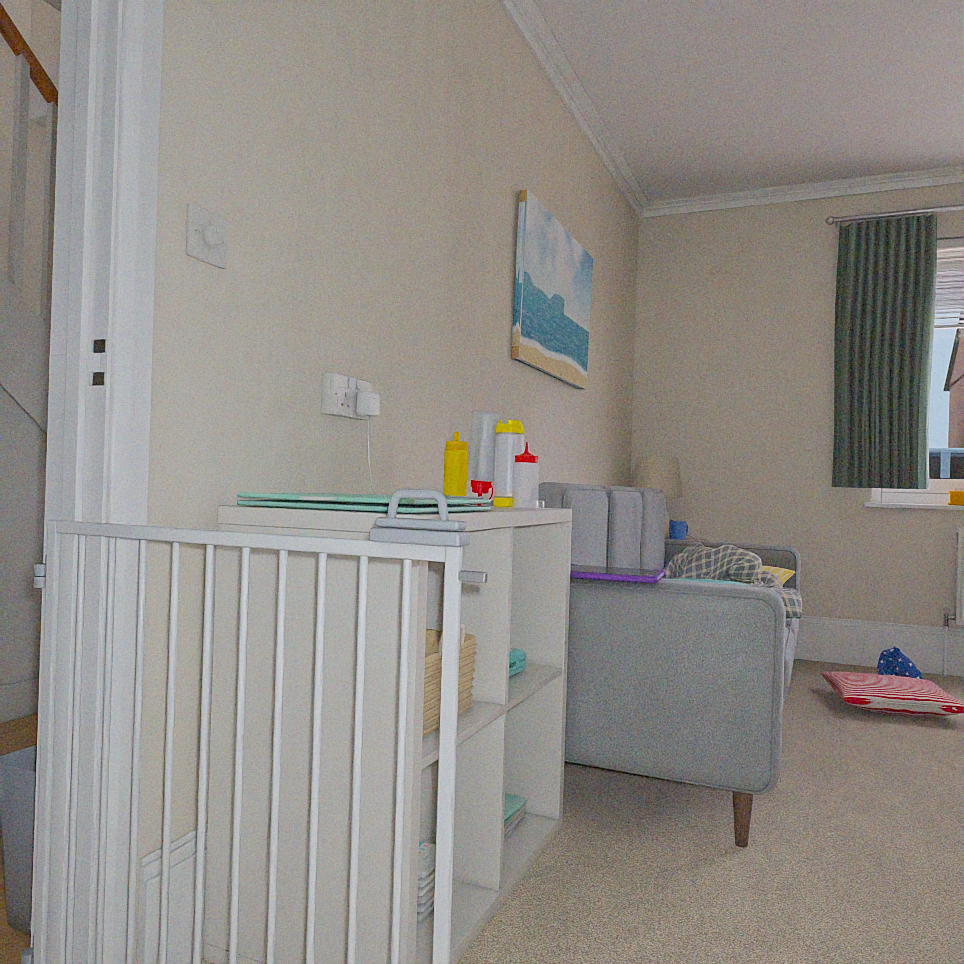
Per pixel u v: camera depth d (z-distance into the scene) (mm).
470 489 2292
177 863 1250
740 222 4022
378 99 1765
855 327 3705
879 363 3664
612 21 2563
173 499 1236
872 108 3079
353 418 1684
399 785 881
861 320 3706
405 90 1876
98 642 1113
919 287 3600
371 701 1171
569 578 1844
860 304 3696
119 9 1116
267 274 1430
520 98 2575
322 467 1605
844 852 1764
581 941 1383
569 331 3019
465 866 1518
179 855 1253
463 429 2235
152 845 1216
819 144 3407
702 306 4093
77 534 1096
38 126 3451
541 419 2859
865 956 1364
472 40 2218
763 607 1718
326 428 1614
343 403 1613
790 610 2319
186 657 1271
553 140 2896
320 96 1563
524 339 2574
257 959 1249
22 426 2533
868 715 2891
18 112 2494
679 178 3821
